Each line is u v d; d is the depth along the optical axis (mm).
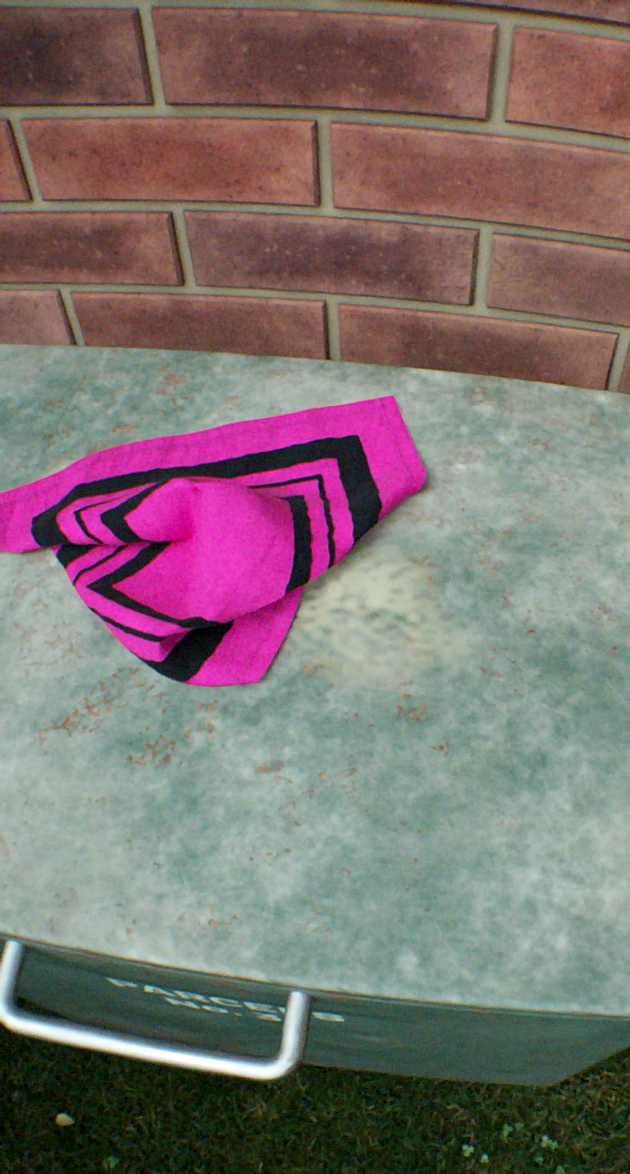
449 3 431
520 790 406
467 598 463
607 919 376
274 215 559
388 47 453
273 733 408
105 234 565
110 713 403
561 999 355
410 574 467
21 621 425
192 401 525
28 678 408
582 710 433
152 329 643
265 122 497
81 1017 757
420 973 355
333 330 649
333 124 498
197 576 430
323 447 508
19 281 597
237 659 423
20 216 549
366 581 462
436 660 440
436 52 455
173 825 377
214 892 363
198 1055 338
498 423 539
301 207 557
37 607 431
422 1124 860
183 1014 590
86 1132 803
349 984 349
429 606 458
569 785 410
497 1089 881
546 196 537
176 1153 798
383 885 374
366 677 431
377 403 536
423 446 521
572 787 410
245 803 388
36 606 431
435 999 351
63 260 583
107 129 494
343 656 436
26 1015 335
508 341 645
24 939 343
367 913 367
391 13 440
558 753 419
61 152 507
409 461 508
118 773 387
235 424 514
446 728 420
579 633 458
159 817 378
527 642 452
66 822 371
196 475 483
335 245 577
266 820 384
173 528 450
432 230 566
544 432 539
